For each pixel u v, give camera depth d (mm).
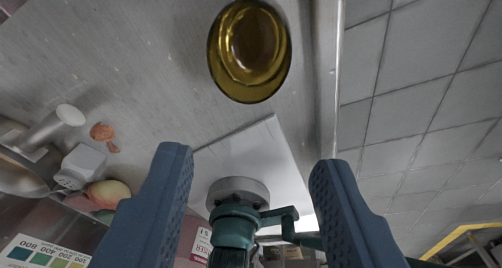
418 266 217
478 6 642
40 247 460
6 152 302
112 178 442
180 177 62
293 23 198
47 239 475
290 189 419
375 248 54
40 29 216
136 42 221
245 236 352
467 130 1017
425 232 2003
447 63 779
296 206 475
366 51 763
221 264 320
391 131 1051
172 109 288
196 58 230
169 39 216
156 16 201
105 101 284
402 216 1772
